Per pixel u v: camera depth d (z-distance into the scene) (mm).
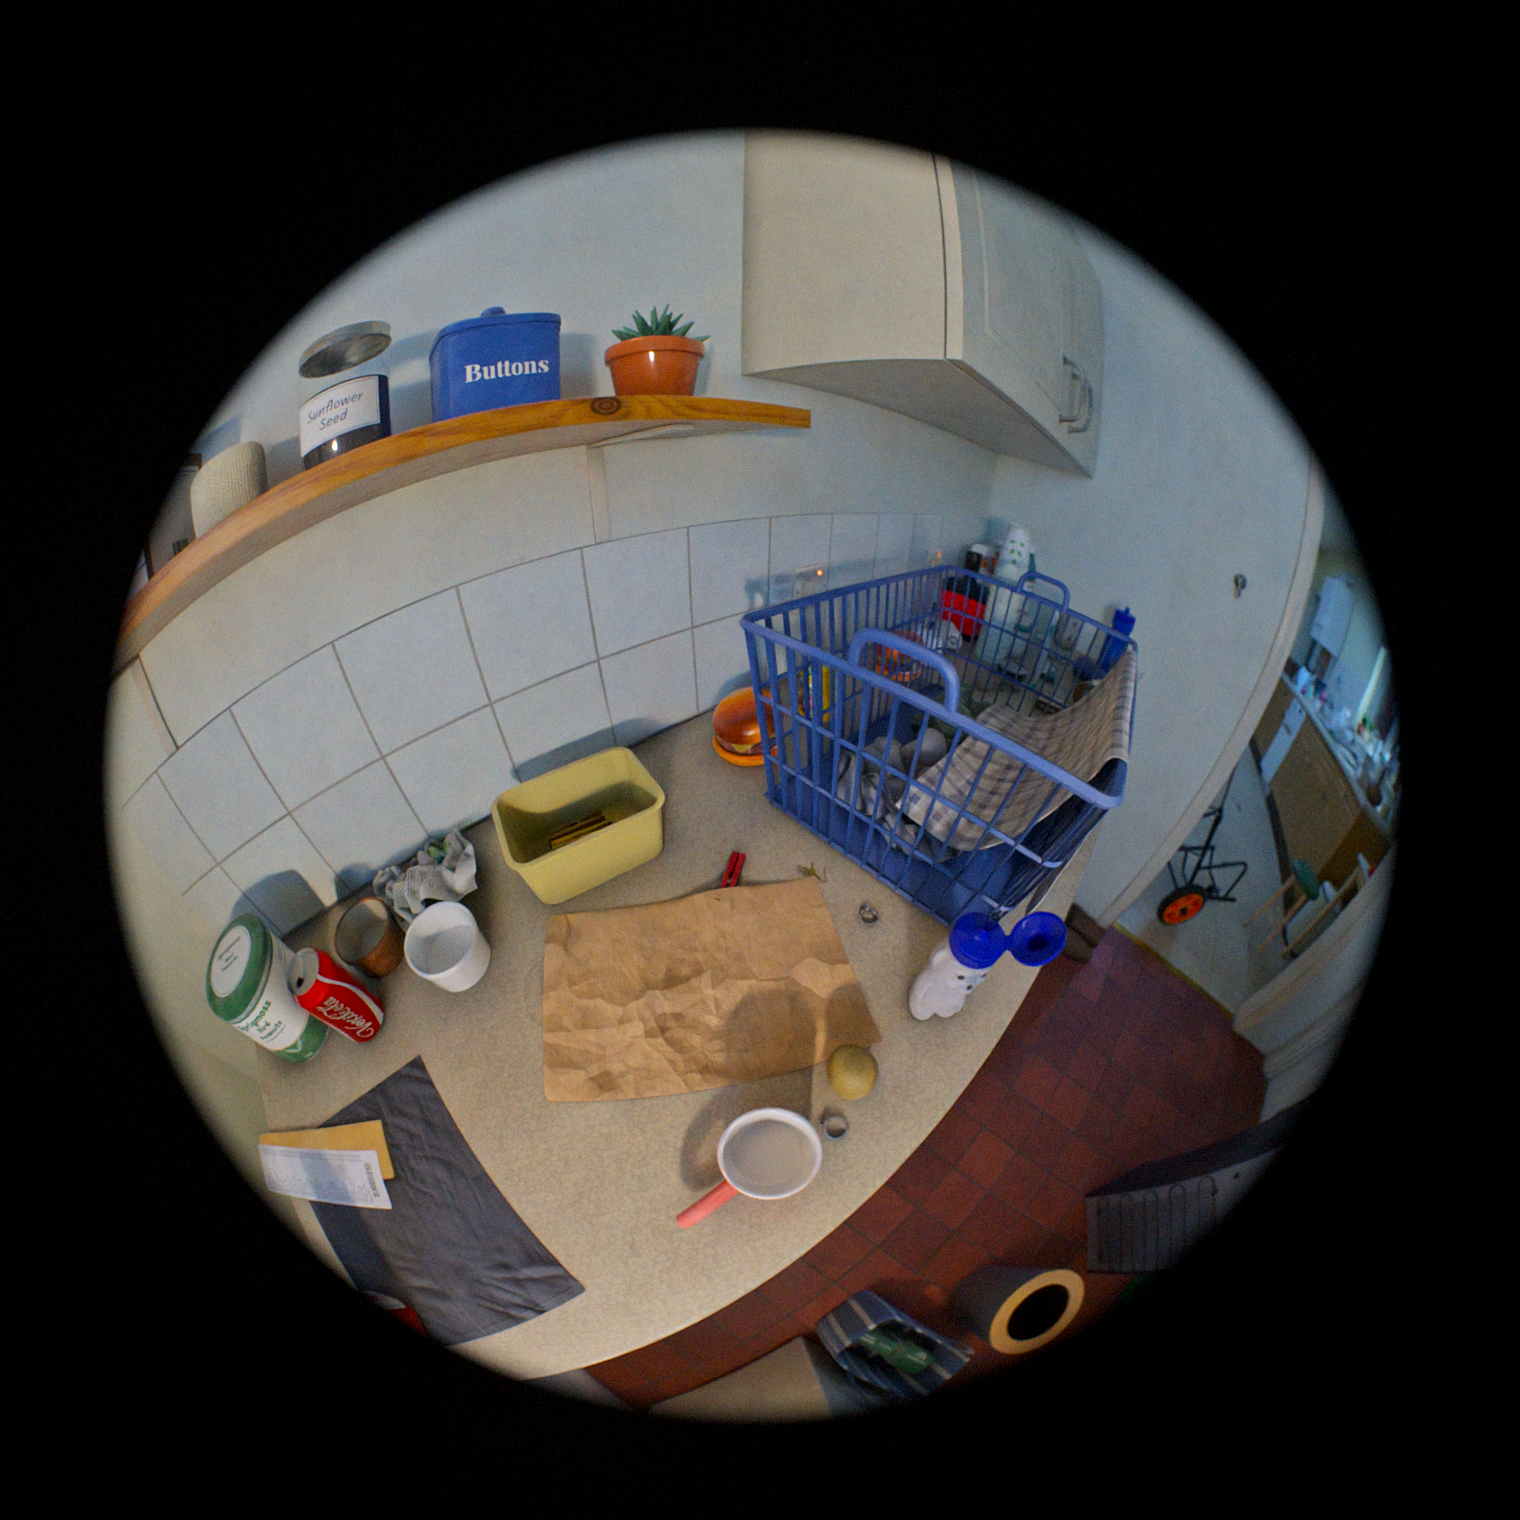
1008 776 498
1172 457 535
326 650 285
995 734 267
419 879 377
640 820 432
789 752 642
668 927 421
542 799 477
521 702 491
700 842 510
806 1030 341
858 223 178
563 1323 109
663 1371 274
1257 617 535
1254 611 537
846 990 369
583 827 499
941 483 844
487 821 524
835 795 449
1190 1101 655
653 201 166
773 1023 346
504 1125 250
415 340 171
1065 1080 895
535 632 458
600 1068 305
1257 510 393
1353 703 867
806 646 360
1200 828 1660
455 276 139
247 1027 158
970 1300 363
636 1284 156
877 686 324
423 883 362
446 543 336
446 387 166
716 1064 316
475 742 470
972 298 200
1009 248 160
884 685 317
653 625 569
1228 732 730
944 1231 615
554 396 225
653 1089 295
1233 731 713
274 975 210
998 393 324
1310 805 1081
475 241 113
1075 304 291
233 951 185
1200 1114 592
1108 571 876
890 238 178
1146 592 808
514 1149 235
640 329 243
